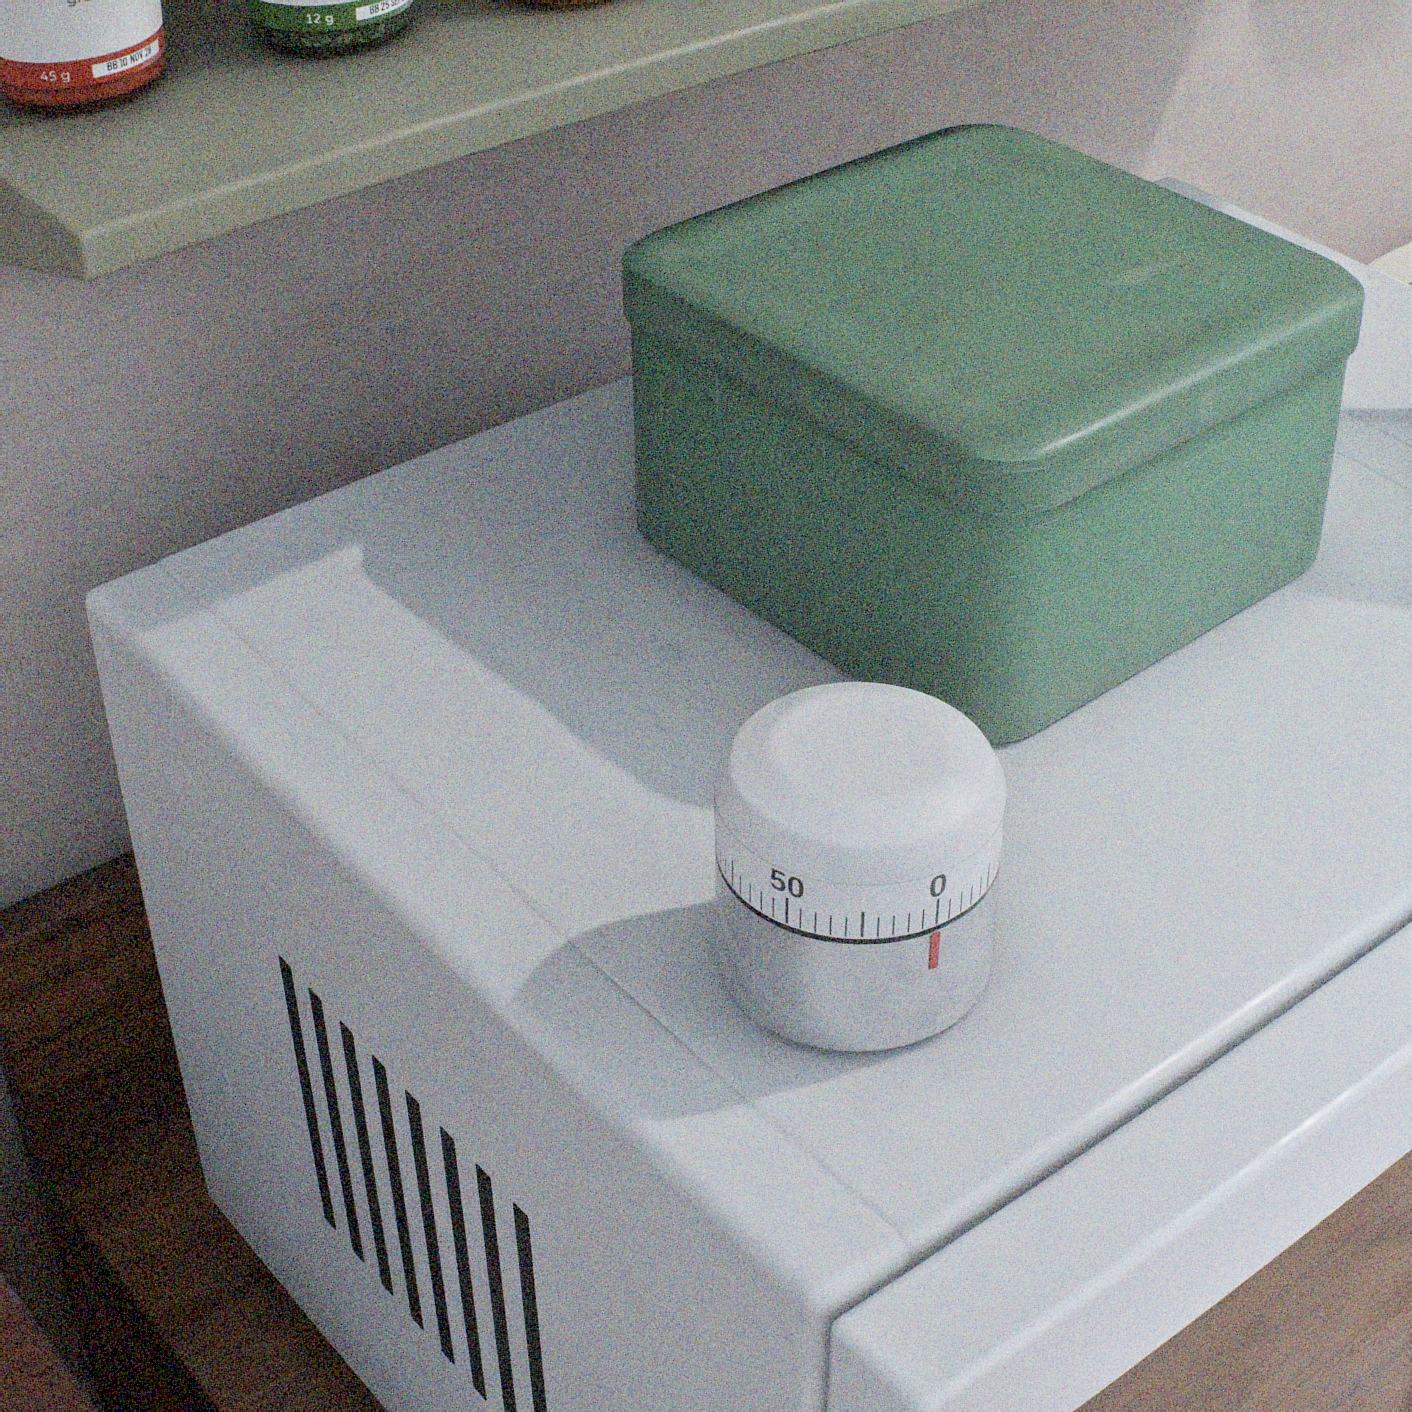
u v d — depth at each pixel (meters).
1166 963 0.522
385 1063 0.590
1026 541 0.551
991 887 0.493
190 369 0.732
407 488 0.692
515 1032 0.513
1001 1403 0.446
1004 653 0.569
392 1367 0.697
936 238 0.630
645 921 0.536
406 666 0.618
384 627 0.633
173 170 0.519
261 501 0.775
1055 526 0.553
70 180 0.517
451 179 0.762
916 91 0.881
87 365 0.706
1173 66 0.973
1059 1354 0.453
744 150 0.840
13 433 0.700
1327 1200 0.509
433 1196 0.600
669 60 0.575
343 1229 0.679
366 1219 0.656
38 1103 0.807
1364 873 0.546
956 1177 0.471
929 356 0.574
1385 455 0.705
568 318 0.824
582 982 0.519
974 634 0.567
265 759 0.586
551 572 0.654
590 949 0.528
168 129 0.540
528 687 0.610
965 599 0.563
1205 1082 0.494
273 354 0.750
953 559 0.559
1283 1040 0.504
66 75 0.540
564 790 0.575
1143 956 0.524
